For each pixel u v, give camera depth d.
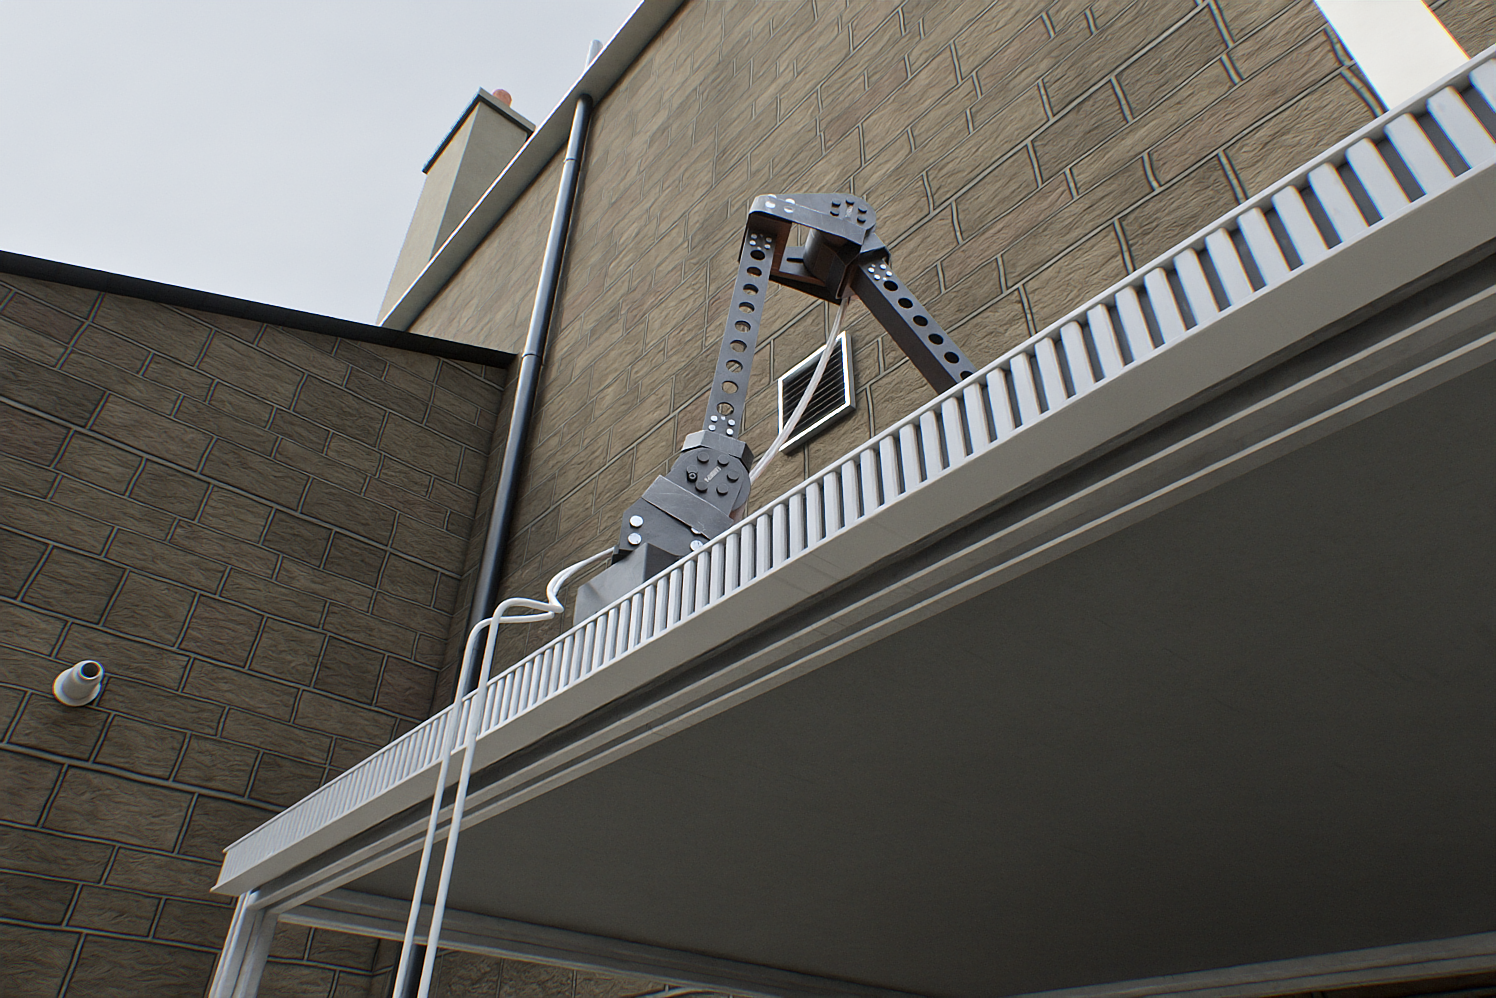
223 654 4.069
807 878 1.036
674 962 1.354
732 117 4.811
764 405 3.416
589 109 6.834
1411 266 0.311
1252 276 0.334
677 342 4.197
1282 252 0.328
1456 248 0.305
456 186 10.062
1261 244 0.333
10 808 3.368
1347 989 1.434
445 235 9.630
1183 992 1.412
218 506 4.337
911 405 2.788
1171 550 0.501
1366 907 1.094
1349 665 0.604
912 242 3.132
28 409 3.984
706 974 1.371
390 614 4.666
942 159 3.201
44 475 3.914
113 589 3.897
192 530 4.212
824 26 4.407
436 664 4.712
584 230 5.914
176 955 3.499
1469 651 0.586
